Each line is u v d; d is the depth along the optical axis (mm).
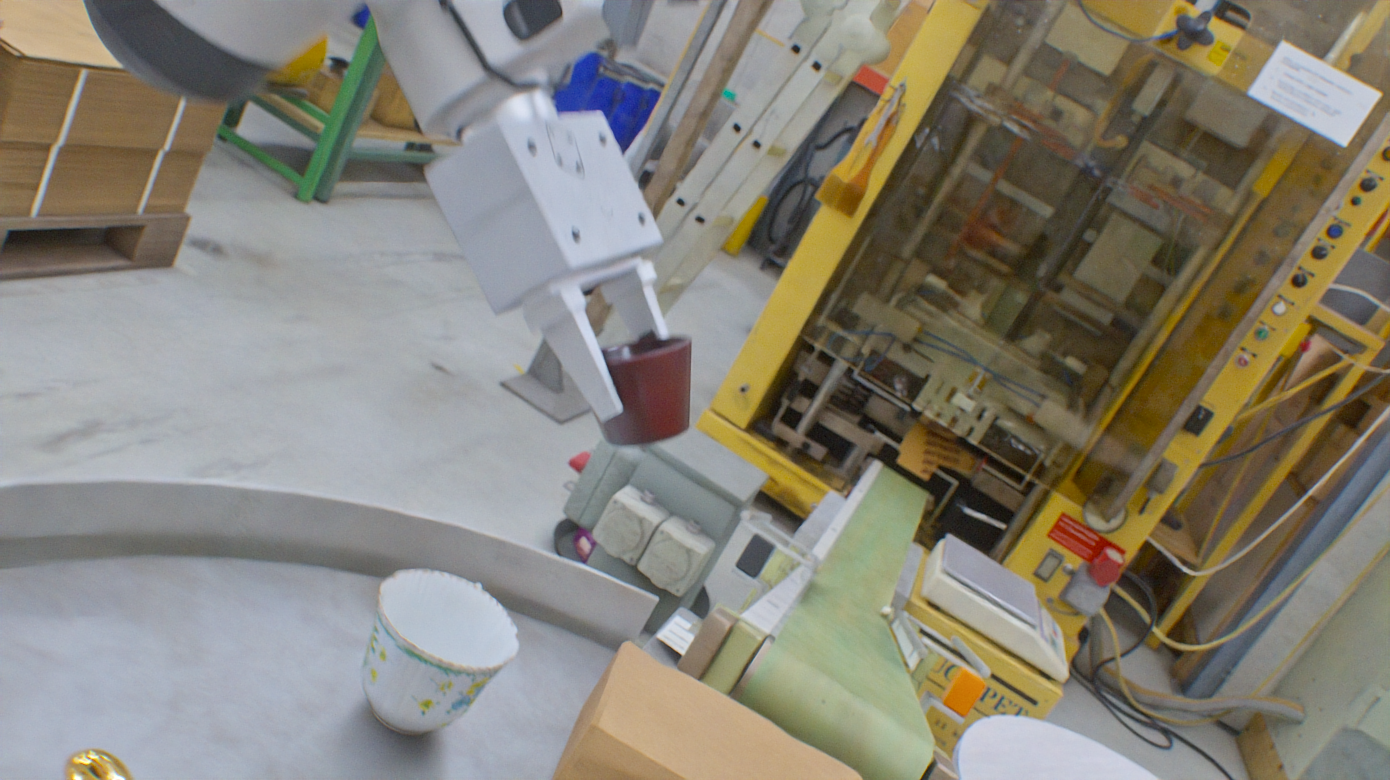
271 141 4220
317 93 3969
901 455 3320
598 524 1471
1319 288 2907
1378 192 2832
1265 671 3719
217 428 2310
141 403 2251
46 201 2399
